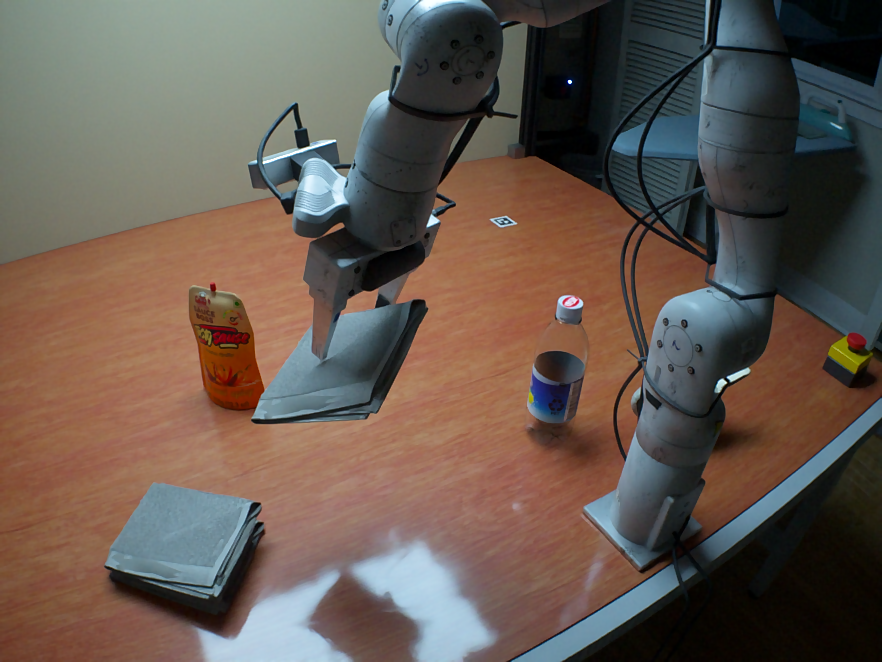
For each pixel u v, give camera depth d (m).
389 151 0.448
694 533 0.733
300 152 0.561
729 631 1.346
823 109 2.089
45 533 0.690
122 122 1.280
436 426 0.905
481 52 0.381
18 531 0.685
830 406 0.945
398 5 0.394
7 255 1.272
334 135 1.575
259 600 0.652
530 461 0.851
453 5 0.366
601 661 1.306
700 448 0.623
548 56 3.061
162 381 0.962
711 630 1.354
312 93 1.485
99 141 1.273
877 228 2.213
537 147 3.922
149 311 1.128
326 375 0.584
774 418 0.923
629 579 0.688
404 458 0.850
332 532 0.741
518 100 1.800
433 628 0.636
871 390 0.979
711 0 0.439
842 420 0.914
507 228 1.454
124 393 0.932
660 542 0.710
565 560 0.714
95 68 1.184
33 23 1.057
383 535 0.741
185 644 0.593
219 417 0.901
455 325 1.119
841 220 2.374
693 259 1.365
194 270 1.258
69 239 1.344
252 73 1.382
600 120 3.505
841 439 0.881
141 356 1.013
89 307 1.133
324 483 0.807
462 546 0.731
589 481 0.820
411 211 0.485
